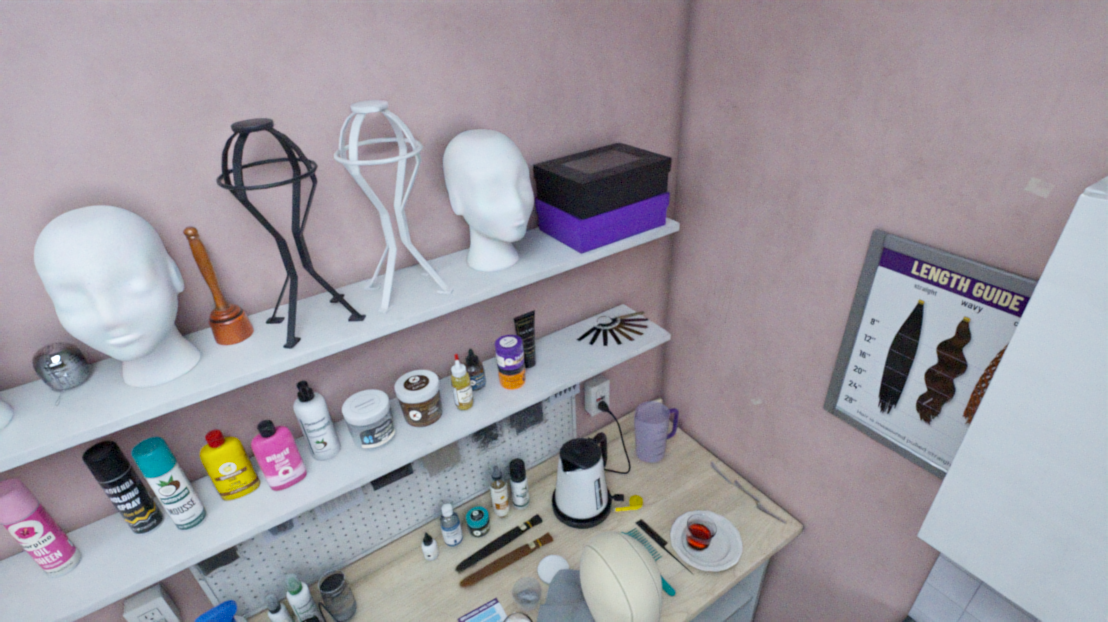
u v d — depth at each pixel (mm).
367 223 1125
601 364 1420
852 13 1045
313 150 1012
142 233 808
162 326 829
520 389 1351
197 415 1100
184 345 929
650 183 1257
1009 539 817
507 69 1151
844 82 1099
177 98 871
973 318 1043
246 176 970
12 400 881
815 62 1133
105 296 761
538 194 1290
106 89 820
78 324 768
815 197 1234
